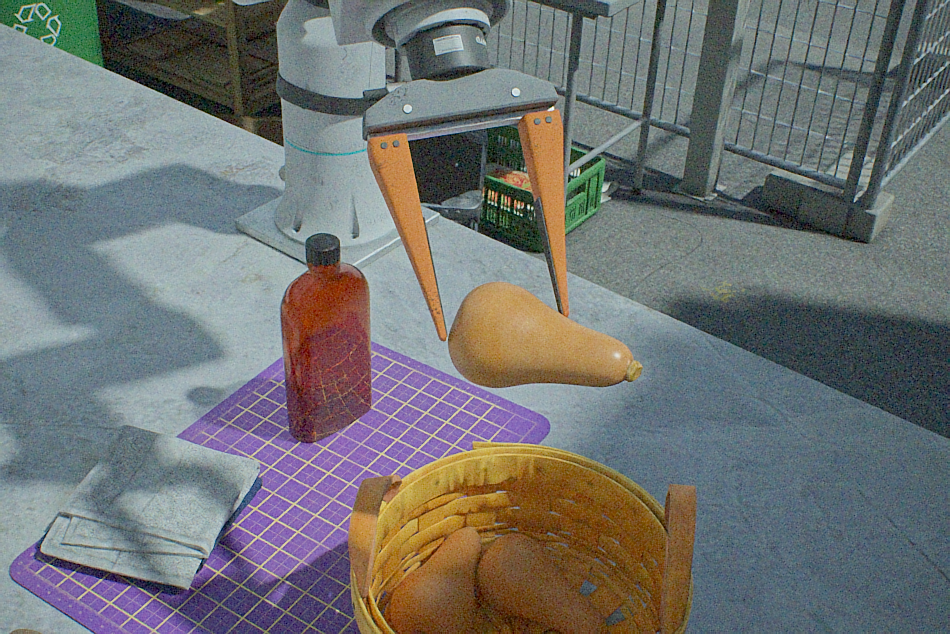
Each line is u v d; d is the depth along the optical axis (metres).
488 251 1.448
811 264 3.109
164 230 1.460
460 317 0.717
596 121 3.775
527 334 0.703
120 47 3.823
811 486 1.121
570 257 3.093
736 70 3.201
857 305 2.957
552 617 0.939
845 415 1.211
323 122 1.334
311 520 1.056
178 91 3.843
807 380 1.258
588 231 3.206
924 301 2.984
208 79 3.629
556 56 4.202
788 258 3.130
